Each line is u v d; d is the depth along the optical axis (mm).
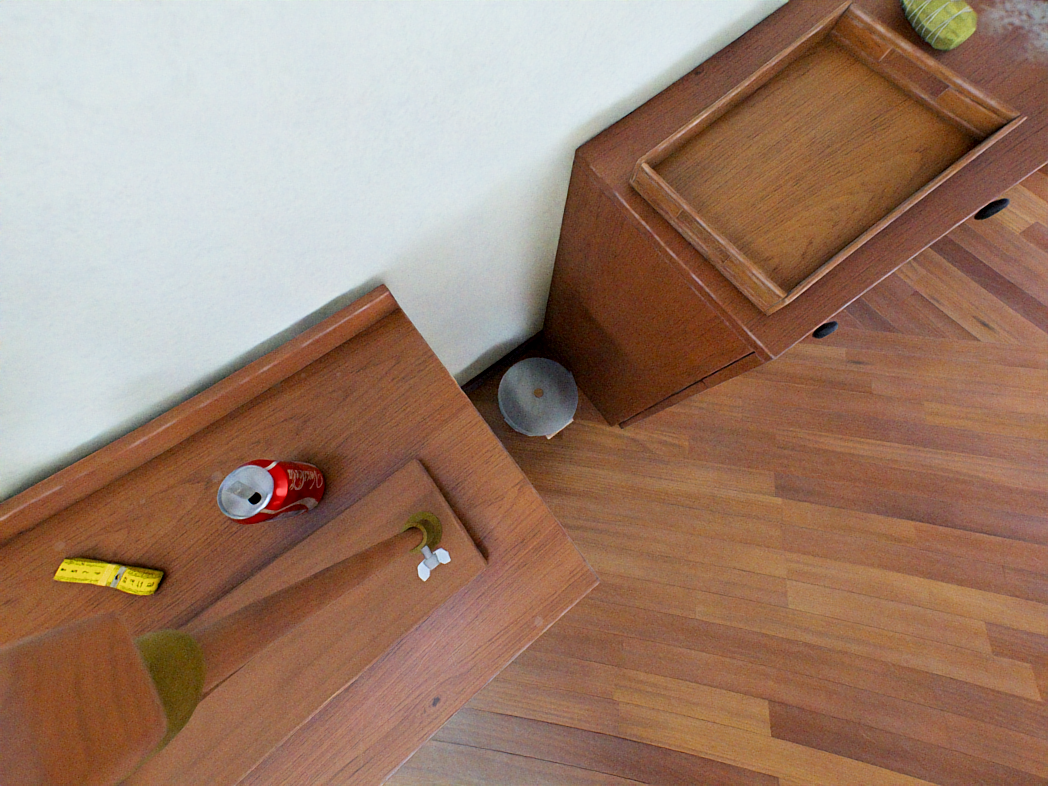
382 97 378
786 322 553
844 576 1261
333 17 312
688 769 1143
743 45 668
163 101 294
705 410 1383
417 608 483
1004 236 1545
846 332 1455
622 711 1170
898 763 1159
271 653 473
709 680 1191
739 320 554
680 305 635
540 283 999
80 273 353
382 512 510
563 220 781
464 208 574
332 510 537
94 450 533
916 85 628
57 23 249
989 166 610
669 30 557
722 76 654
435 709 484
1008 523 1306
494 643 500
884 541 1287
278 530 531
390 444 559
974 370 1423
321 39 318
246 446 557
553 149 596
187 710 132
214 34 283
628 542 1276
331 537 502
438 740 1152
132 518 536
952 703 1193
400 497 514
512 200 633
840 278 569
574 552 525
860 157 610
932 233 586
